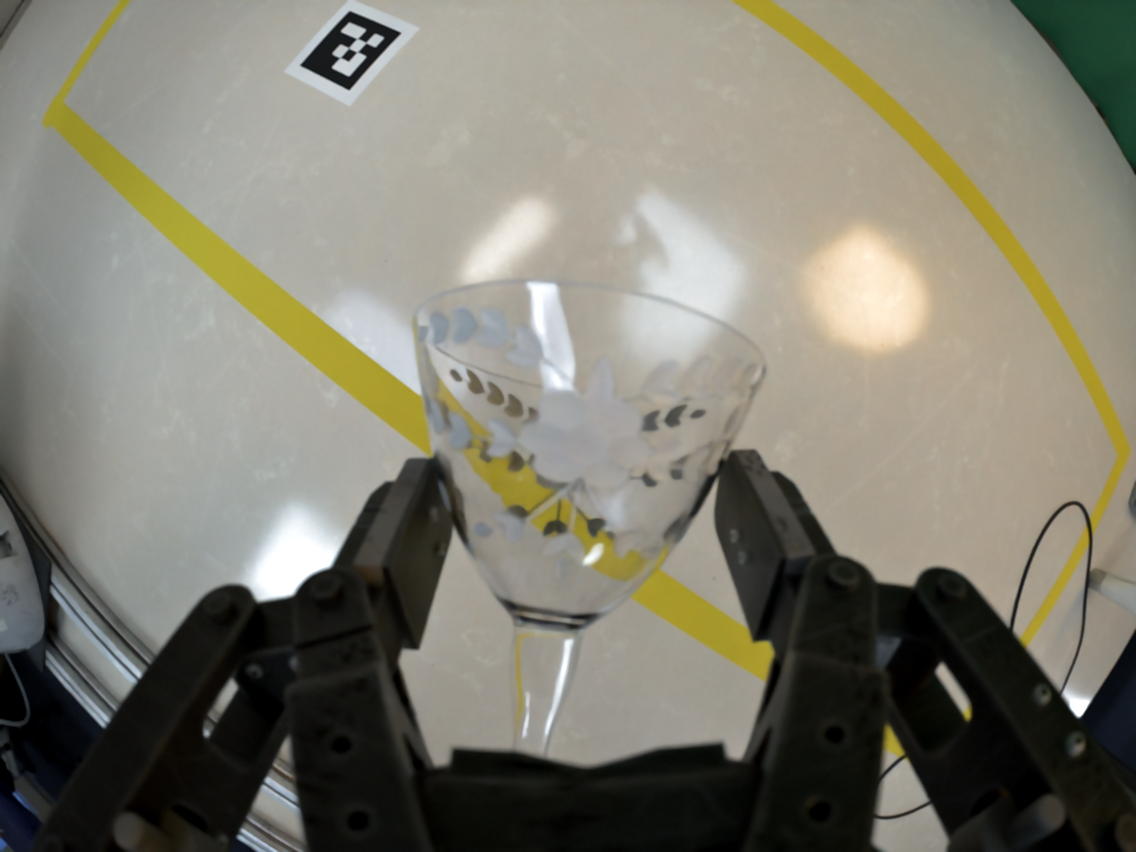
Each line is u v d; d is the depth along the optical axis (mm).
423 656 341
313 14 269
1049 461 329
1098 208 293
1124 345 314
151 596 334
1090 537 340
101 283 295
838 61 281
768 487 90
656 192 298
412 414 316
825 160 294
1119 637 371
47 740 1117
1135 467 334
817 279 307
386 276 303
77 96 262
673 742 356
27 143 264
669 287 307
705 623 339
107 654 312
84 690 325
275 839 364
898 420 321
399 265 302
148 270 296
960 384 318
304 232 297
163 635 340
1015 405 321
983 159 291
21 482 318
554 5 275
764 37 279
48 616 341
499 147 292
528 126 290
